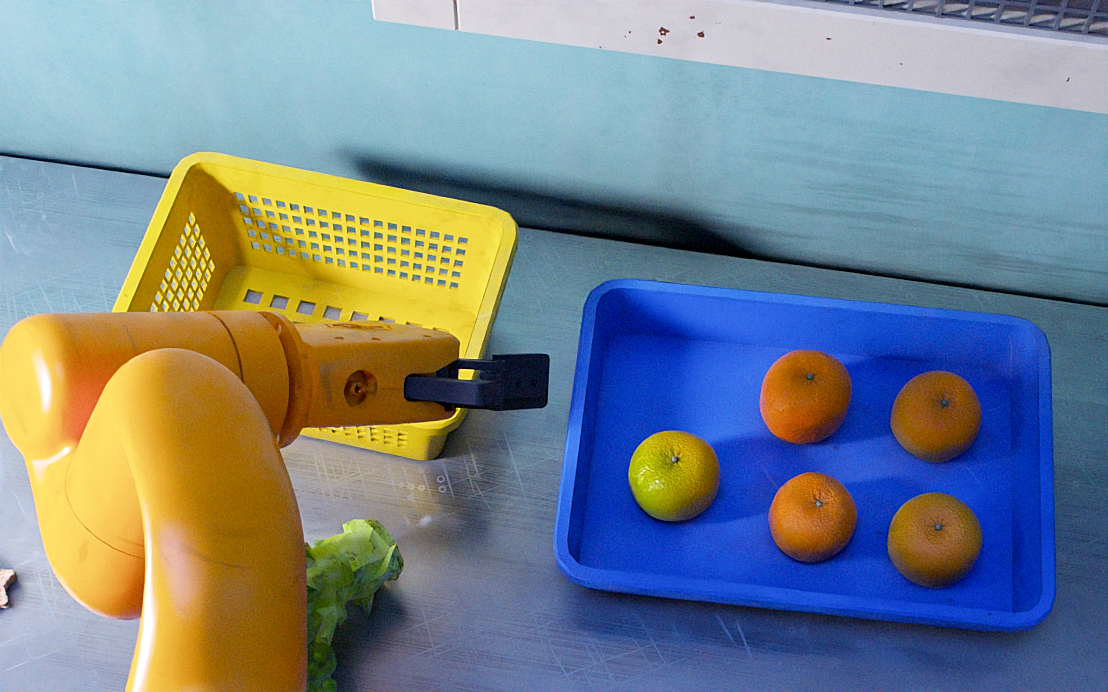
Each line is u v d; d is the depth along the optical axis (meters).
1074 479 1.186
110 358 0.790
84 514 0.754
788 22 0.800
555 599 1.145
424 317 1.247
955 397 1.158
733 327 1.221
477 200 1.305
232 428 0.726
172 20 1.180
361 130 1.252
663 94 1.161
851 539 1.162
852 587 1.145
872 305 1.194
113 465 0.730
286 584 0.706
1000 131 1.137
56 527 0.774
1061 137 1.132
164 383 0.725
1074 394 1.218
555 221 1.311
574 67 1.152
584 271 1.269
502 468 1.192
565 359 1.233
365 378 0.887
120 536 0.752
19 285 1.265
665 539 1.163
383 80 1.198
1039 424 1.149
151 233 1.163
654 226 1.295
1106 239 1.218
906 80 0.821
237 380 0.754
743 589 1.093
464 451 1.198
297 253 1.244
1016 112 1.118
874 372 1.224
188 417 0.717
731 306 1.204
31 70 1.256
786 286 1.262
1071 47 0.784
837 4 0.793
